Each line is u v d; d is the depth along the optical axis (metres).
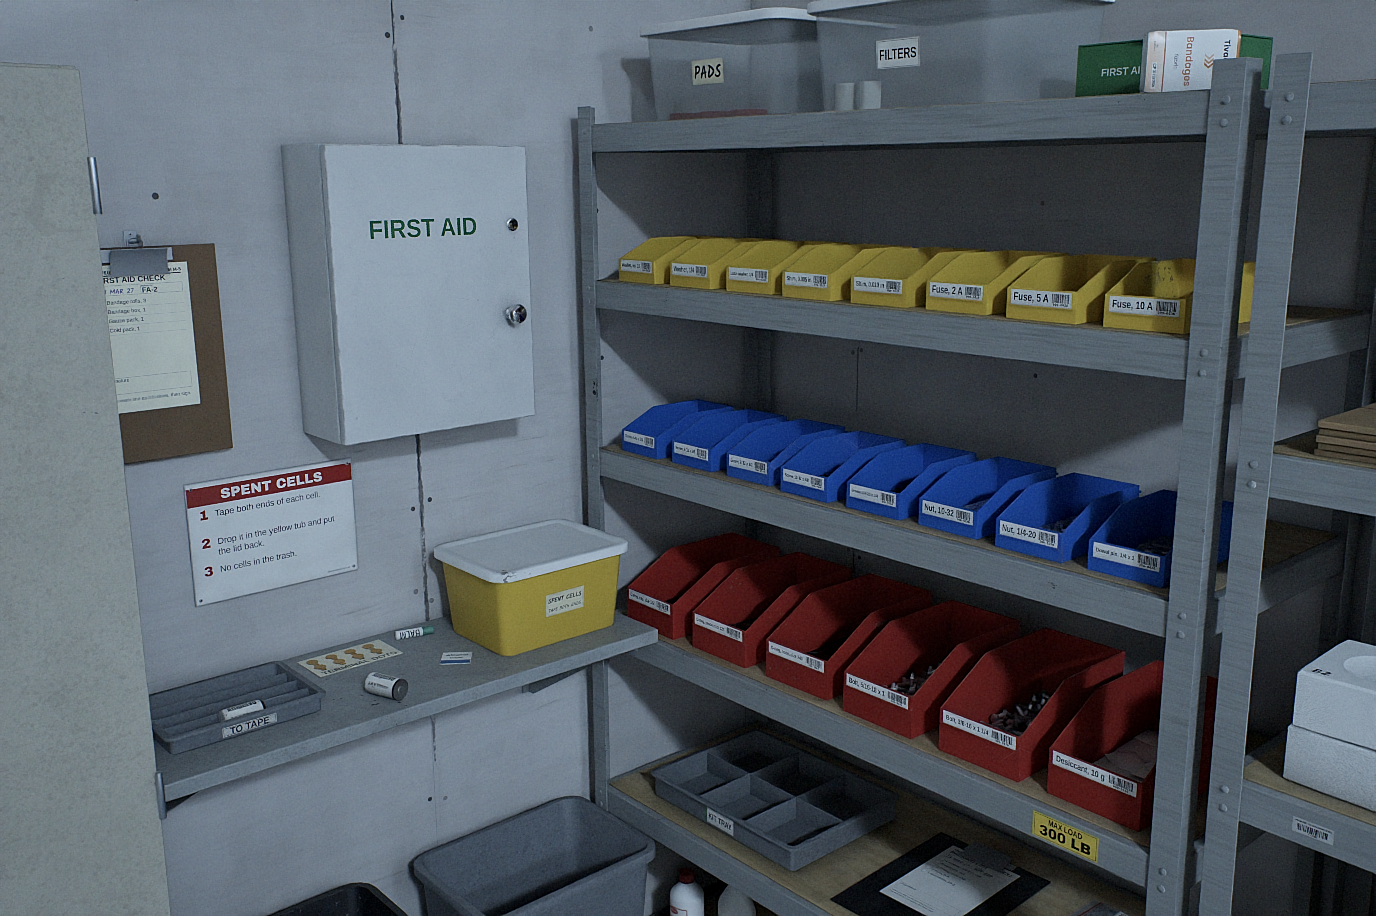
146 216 1.852
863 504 1.929
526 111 2.249
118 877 1.492
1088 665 1.986
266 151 1.953
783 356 2.634
